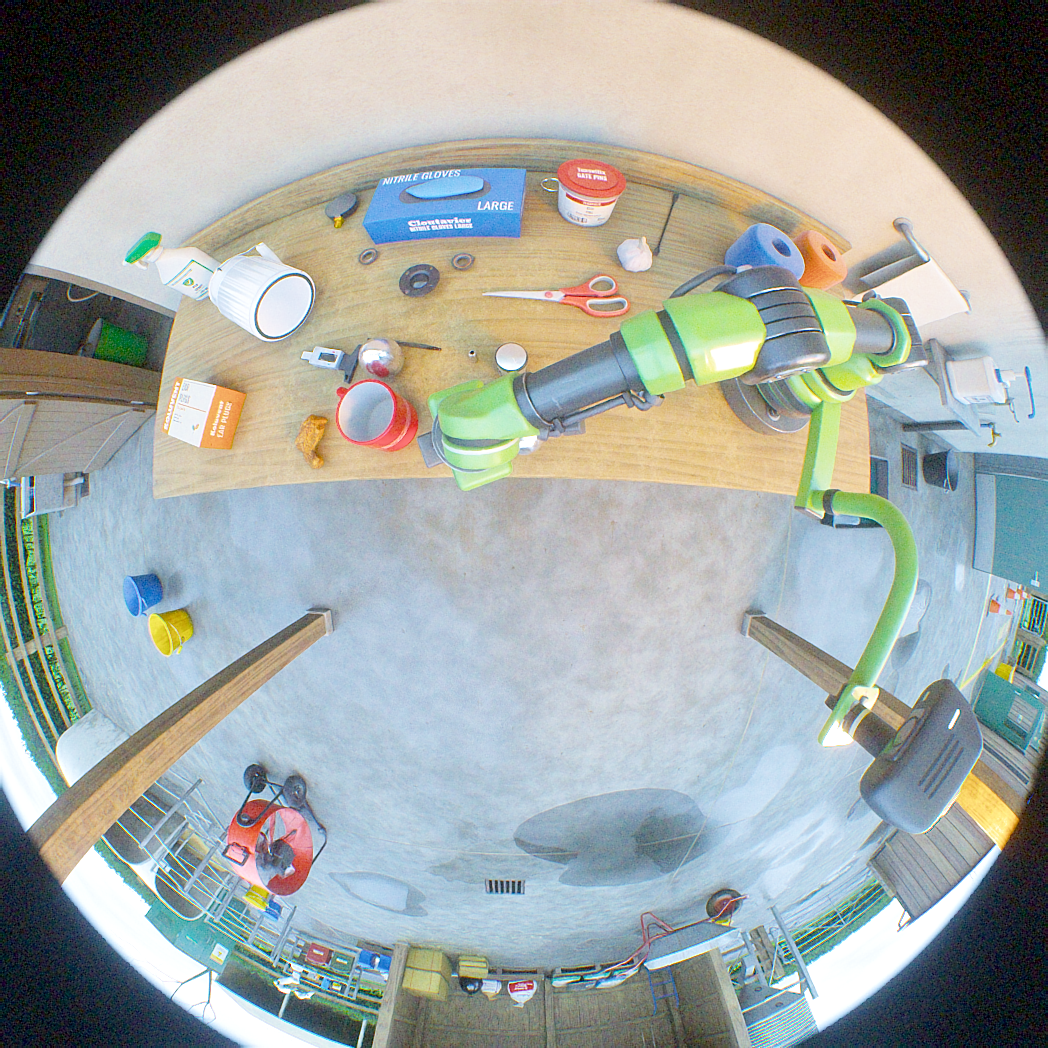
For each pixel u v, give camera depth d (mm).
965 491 1279
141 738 407
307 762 1605
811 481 330
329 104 143
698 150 263
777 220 347
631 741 1545
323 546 1385
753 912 2245
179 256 255
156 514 1356
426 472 474
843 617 1445
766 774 1633
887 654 176
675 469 472
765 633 1264
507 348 398
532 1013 1761
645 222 397
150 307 456
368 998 1630
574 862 1743
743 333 133
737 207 360
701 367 149
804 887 2245
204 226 301
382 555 1391
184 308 403
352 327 435
